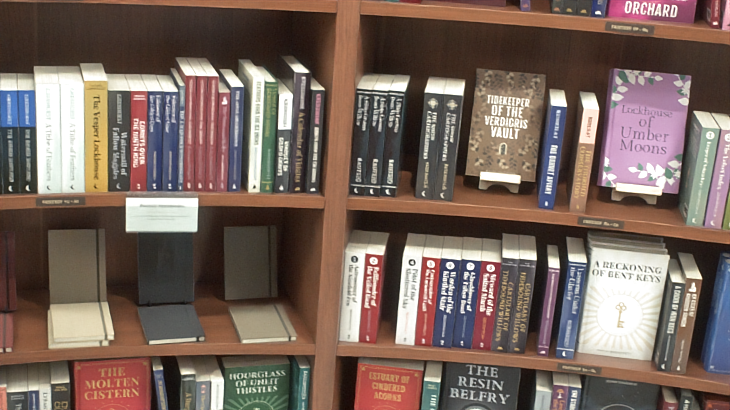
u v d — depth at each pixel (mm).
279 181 2264
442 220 2631
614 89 2328
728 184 2230
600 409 2472
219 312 2489
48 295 2507
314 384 2403
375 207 2285
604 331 2409
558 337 2384
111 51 2401
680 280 2320
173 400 2503
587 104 2256
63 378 2331
